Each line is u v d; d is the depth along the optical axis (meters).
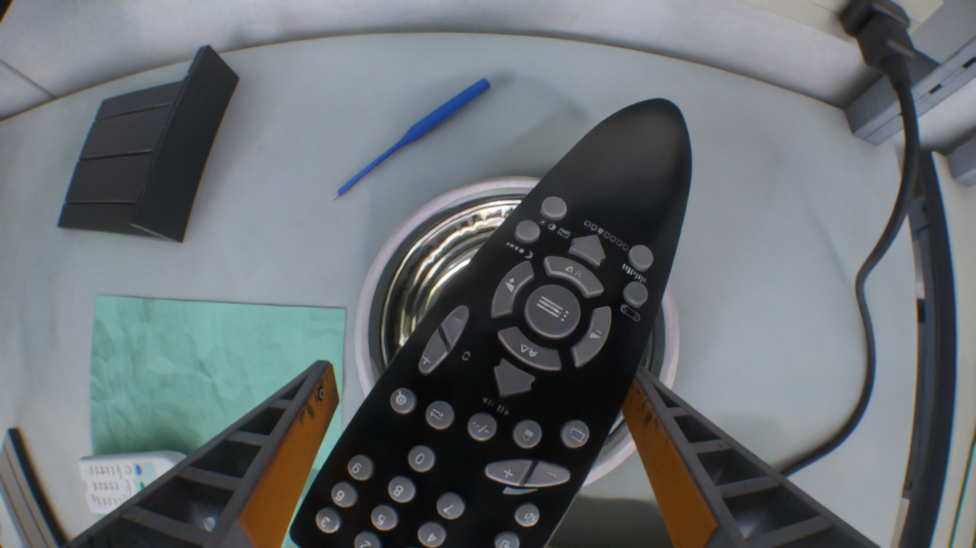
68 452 0.240
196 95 0.253
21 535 0.204
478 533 0.088
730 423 0.237
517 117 0.280
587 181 0.129
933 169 0.273
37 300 0.271
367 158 0.278
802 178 0.267
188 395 0.249
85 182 0.278
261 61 0.303
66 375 0.254
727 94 0.281
